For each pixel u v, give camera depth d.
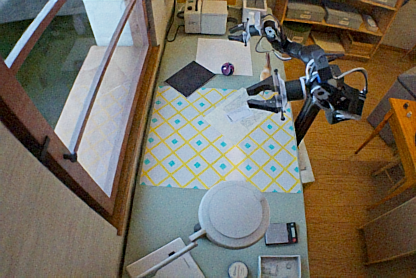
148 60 1.374
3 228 0.337
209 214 0.605
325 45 2.844
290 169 1.149
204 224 0.598
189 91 1.363
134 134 1.127
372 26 2.474
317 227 1.879
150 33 1.362
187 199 1.073
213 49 1.560
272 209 1.053
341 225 1.881
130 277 0.901
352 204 1.971
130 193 1.079
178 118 1.284
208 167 1.150
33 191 0.424
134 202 1.060
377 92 2.644
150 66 1.349
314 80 0.645
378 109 2.235
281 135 1.243
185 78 1.413
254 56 1.536
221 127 1.260
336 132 2.343
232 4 1.876
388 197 1.662
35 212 0.428
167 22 1.672
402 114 1.594
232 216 0.602
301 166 1.620
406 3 2.347
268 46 1.592
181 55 1.527
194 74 1.430
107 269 0.801
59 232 0.513
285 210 1.051
